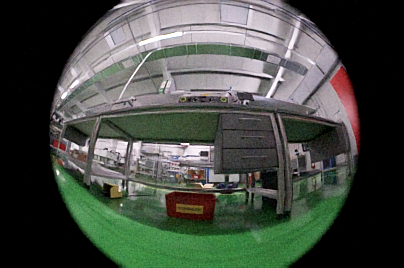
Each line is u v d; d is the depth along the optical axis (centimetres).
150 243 25.2
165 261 16.4
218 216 70.5
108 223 25.4
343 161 121.3
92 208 28.6
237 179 431.7
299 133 111.5
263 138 67.9
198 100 82.9
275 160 61.6
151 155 521.0
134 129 118.1
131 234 26.5
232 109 76.9
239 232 40.9
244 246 26.7
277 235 27.5
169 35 208.8
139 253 16.2
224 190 119.2
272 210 64.4
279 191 54.1
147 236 30.0
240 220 58.2
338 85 34.4
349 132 102.9
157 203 91.7
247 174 125.9
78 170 88.7
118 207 50.3
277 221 42.4
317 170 248.3
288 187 53.4
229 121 73.3
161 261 15.8
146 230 35.3
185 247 27.9
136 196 97.4
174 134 129.5
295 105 141.9
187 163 484.0
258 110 76.7
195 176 442.7
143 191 135.6
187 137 137.7
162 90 145.8
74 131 109.7
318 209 30.1
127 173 126.9
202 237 38.0
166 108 78.9
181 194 93.6
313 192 67.3
